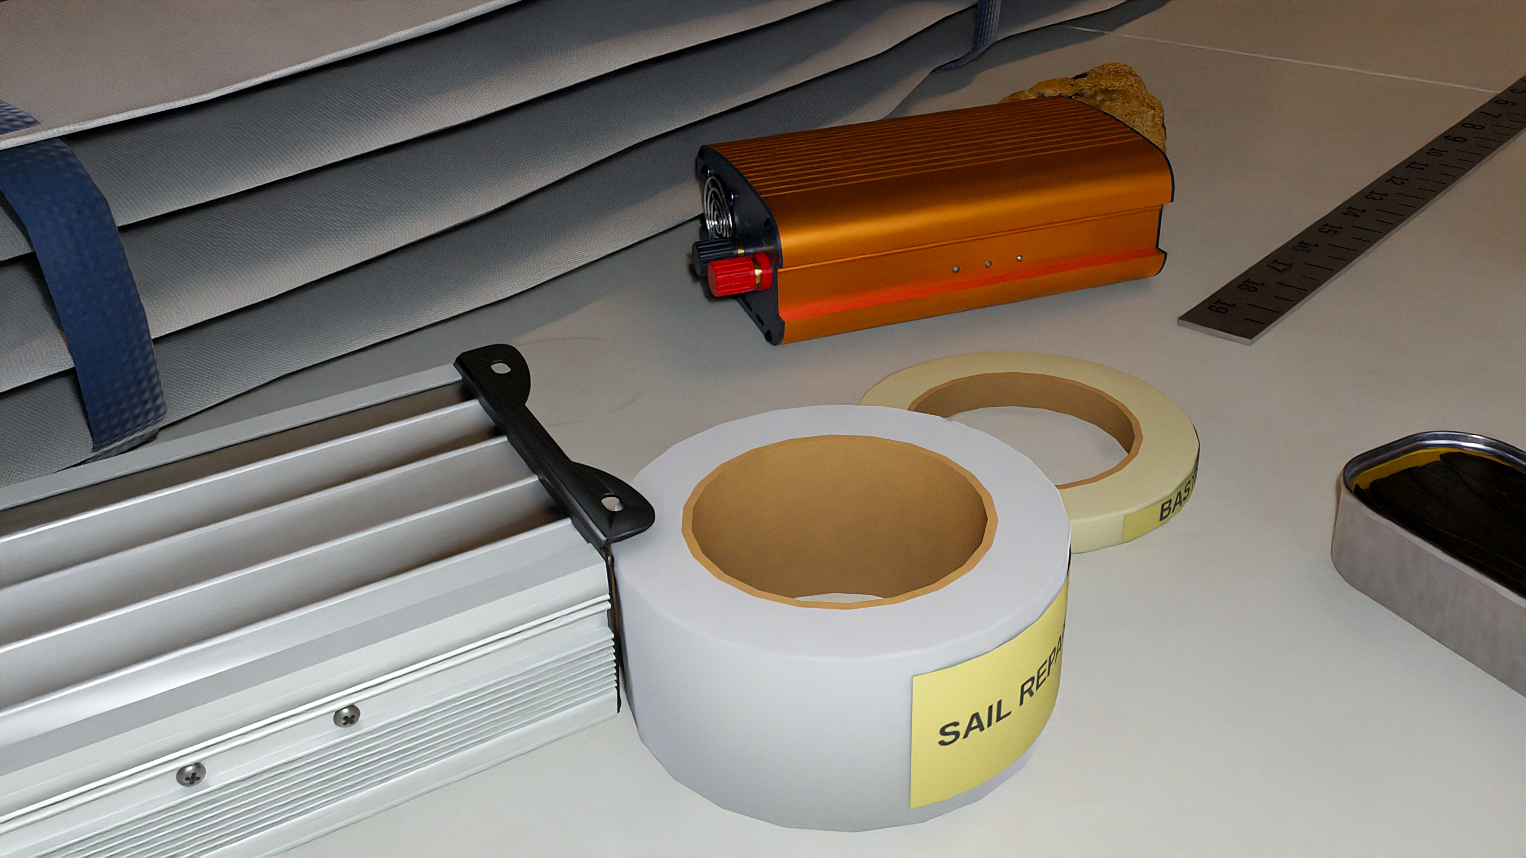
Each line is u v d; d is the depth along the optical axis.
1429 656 0.355
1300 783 0.318
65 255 0.401
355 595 0.309
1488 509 0.374
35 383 0.464
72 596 0.308
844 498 0.372
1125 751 0.330
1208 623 0.371
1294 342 0.512
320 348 0.487
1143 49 0.868
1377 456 0.393
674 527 0.330
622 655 0.344
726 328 0.539
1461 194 0.635
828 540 0.379
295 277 0.464
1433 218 0.611
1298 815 0.310
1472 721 0.334
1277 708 0.341
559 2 0.628
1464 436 0.398
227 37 0.504
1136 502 0.401
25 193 0.395
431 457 0.352
